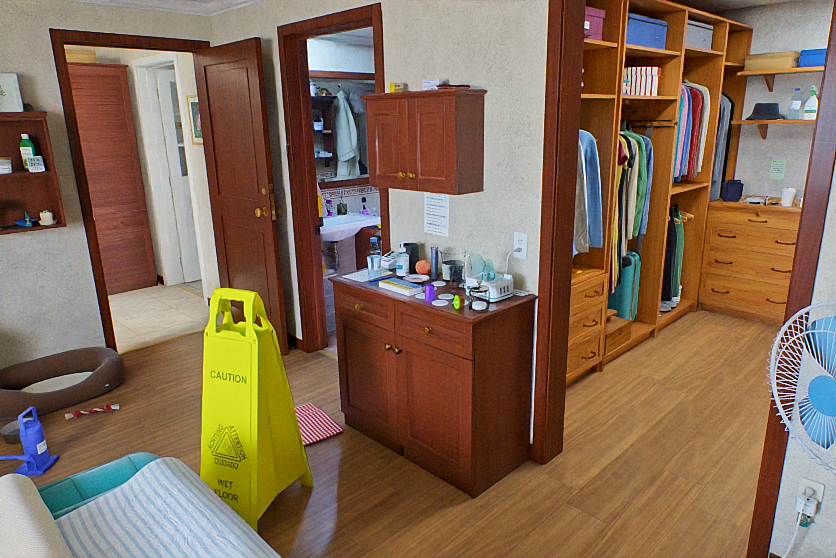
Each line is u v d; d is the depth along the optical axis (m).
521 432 2.591
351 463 2.680
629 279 3.851
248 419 2.108
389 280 2.621
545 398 2.544
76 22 3.434
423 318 2.380
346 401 2.935
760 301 4.290
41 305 3.564
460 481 2.459
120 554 1.365
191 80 4.395
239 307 4.286
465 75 2.511
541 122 2.288
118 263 5.377
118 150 5.199
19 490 1.513
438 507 2.366
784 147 4.445
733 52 4.543
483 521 2.279
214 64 3.794
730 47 4.551
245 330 2.237
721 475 2.538
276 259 3.723
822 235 1.684
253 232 3.869
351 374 2.853
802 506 1.802
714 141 4.258
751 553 2.021
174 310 4.915
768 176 4.563
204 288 4.990
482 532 2.219
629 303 3.919
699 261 4.500
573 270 3.316
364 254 4.668
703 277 4.543
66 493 1.608
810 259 1.713
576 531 2.214
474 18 2.416
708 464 2.619
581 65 2.267
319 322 3.951
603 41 2.966
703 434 2.864
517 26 2.277
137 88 5.154
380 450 2.781
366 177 4.683
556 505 2.364
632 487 2.468
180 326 4.526
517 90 2.337
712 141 4.257
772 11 4.323
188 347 4.100
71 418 3.141
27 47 3.287
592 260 3.439
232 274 4.246
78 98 4.912
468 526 2.253
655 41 3.448
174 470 1.642
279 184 3.791
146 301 5.178
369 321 2.654
